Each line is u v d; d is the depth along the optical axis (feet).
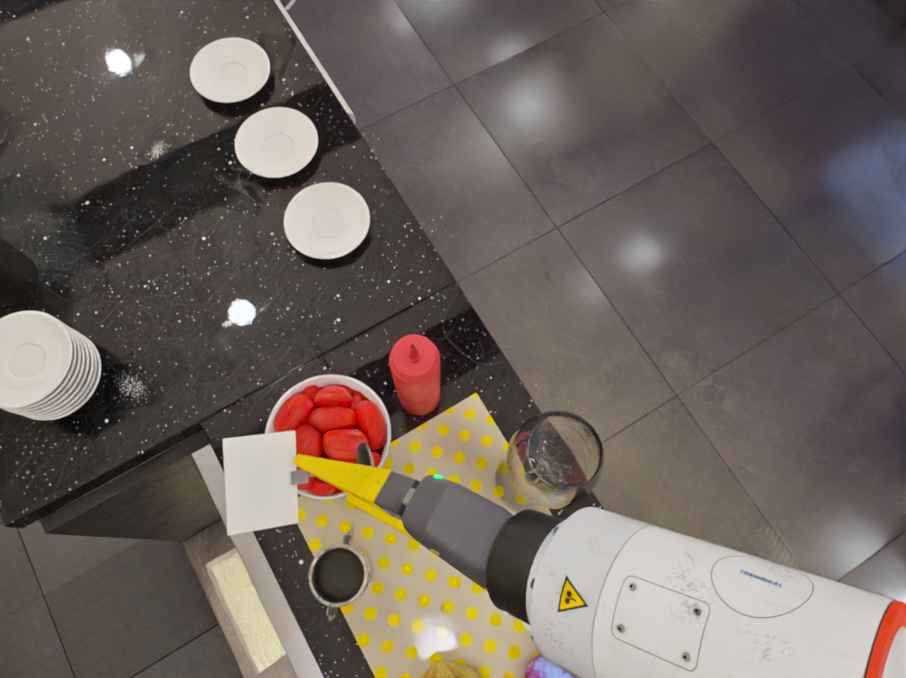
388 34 7.059
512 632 2.399
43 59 3.161
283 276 2.834
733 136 6.755
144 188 2.953
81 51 3.181
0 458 2.561
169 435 2.605
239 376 2.689
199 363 2.702
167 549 5.348
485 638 2.391
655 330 6.058
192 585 5.266
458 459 2.594
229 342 2.734
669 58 7.051
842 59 7.104
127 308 2.770
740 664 0.782
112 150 3.011
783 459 5.708
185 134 3.048
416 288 2.832
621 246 6.323
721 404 5.851
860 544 5.496
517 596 1.063
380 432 2.455
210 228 2.898
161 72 3.154
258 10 3.287
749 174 6.615
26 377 2.425
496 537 1.120
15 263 2.646
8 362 2.441
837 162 6.686
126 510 2.887
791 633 0.769
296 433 2.430
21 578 5.251
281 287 2.818
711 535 5.490
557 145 6.667
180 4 3.287
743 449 5.728
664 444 5.724
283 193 2.962
